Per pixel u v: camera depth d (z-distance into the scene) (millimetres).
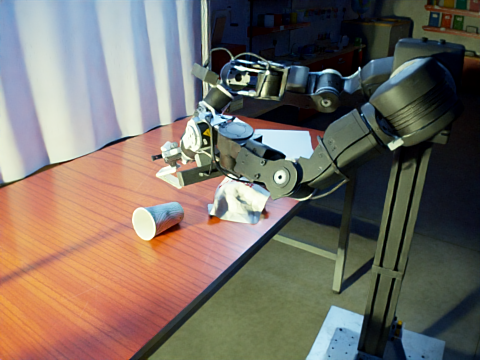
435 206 2761
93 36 1438
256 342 1708
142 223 1035
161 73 1740
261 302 1921
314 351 1070
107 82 1544
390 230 824
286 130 1668
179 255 949
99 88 1517
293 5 4278
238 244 989
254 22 3805
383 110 585
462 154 3621
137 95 1650
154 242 996
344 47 4863
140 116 1690
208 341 1711
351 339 1093
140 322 762
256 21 3828
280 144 1523
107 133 1604
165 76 1755
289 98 938
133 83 1622
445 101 552
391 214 820
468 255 2252
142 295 828
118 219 1093
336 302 1925
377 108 595
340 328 1129
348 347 1068
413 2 6072
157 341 764
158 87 1754
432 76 547
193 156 875
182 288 847
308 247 1964
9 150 1267
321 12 4707
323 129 4220
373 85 870
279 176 665
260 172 682
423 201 2825
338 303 1919
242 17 3634
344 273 2118
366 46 5352
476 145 3836
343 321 1166
